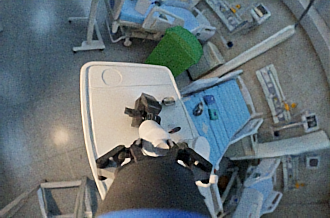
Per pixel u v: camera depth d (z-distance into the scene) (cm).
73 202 64.9
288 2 75.0
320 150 77.2
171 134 40.3
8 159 44.4
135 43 179.5
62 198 61.1
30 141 62.9
